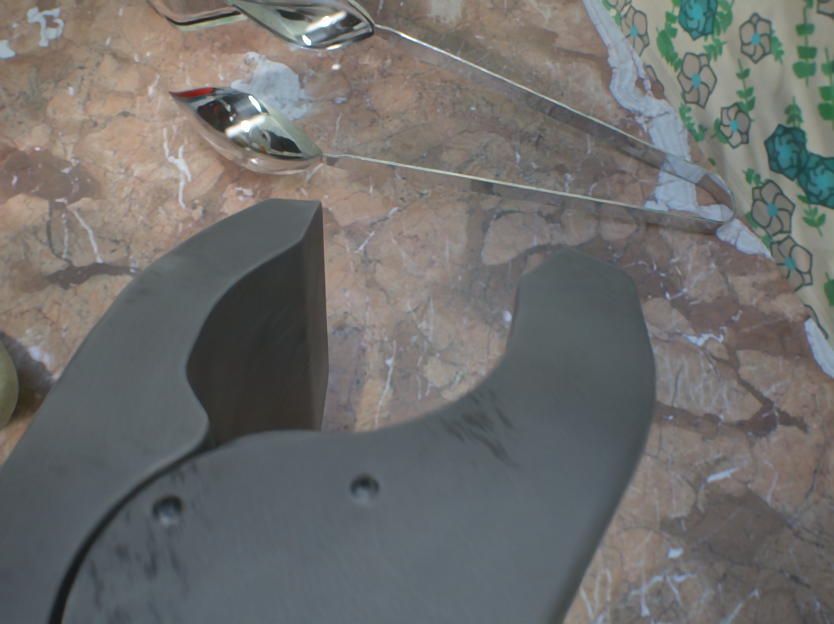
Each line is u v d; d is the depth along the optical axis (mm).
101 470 79
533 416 90
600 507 80
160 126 274
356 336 242
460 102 289
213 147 251
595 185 276
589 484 82
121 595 67
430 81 293
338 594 69
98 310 239
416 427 87
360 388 234
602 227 268
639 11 296
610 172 279
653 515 223
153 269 112
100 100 277
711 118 275
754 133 255
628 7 302
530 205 270
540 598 70
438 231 262
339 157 248
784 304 259
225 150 245
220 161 268
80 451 81
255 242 125
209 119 239
